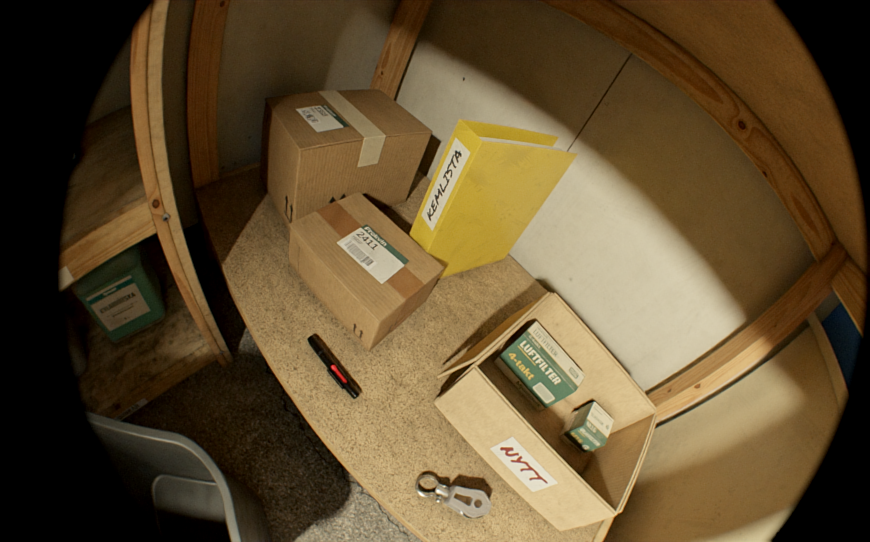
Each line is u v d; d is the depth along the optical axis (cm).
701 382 50.3
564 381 46.4
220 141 54.9
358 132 50.0
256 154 67.4
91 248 14.9
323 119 48.4
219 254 44.5
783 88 15.0
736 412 43.2
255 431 49.0
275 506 40.8
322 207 49.1
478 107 71.4
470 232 56.4
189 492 31.2
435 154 85.4
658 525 37.7
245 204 53.6
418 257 51.4
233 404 49.9
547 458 32.8
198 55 30.1
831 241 25.3
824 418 17.6
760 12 8.7
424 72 76.0
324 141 44.4
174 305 46.3
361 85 78.9
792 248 36.2
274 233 53.0
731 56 21.2
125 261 30.3
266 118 48.0
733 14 12.6
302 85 63.6
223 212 49.8
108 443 14.9
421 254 52.1
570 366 48.6
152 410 36.6
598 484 38.9
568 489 31.9
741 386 47.2
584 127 58.4
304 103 50.0
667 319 61.7
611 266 66.8
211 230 46.1
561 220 70.6
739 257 46.1
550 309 52.8
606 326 73.0
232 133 56.5
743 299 47.6
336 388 41.5
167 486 28.5
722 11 13.8
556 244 73.8
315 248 43.5
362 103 58.4
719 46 21.7
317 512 44.3
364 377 44.6
